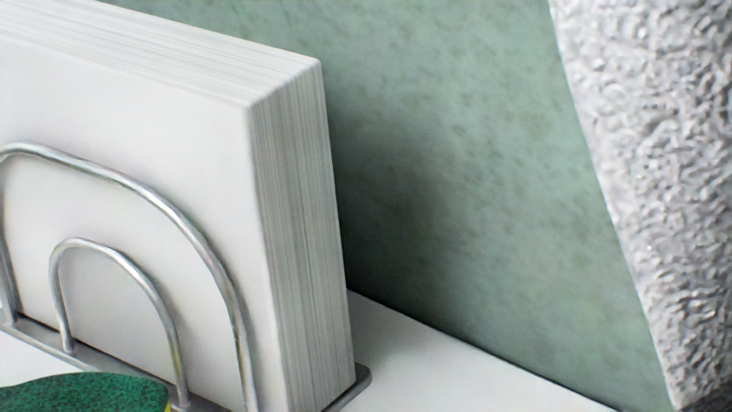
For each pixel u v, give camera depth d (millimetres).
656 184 316
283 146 463
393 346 555
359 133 548
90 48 489
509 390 527
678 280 330
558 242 502
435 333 559
